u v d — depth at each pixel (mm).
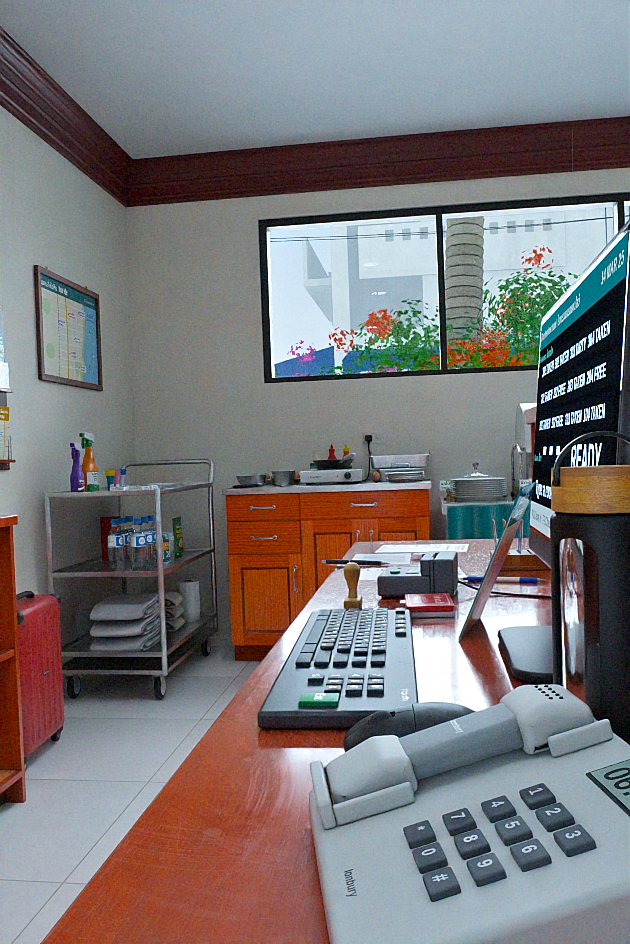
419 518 3770
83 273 3919
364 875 384
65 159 3752
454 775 462
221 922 395
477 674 822
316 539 3845
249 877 437
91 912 407
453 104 3862
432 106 3877
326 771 496
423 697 751
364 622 1002
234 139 4195
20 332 3281
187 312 4482
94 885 434
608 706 517
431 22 3110
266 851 466
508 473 4272
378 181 4304
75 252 3834
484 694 753
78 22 3014
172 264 4486
